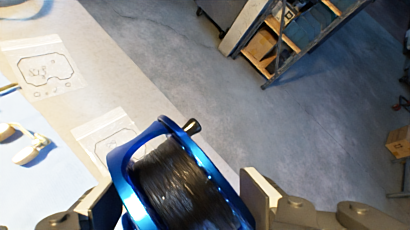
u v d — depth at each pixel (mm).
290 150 1789
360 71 3093
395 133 2481
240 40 1906
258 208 90
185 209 101
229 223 111
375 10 5062
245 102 1845
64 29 421
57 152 318
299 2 1904
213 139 1535
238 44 1974
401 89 3391
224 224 107
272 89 2080
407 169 2066
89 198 85
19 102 329
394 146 2351
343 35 3492
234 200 90
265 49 1880
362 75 3056
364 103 2687
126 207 87
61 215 69
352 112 2470
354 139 2232
